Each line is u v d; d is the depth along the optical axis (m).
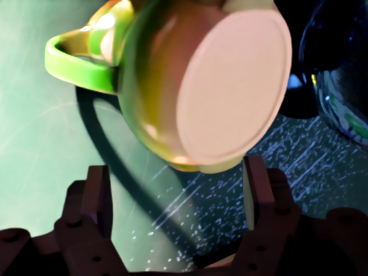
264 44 0.399
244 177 0.286
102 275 0.212
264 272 0.208
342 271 0.242
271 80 0.414
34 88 0.438
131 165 0.513
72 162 0.479
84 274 0.212
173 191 0.551
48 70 0.407
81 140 0.476
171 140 0.389
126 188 0.519
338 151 0.668
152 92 0.377
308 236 0.242
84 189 0.268
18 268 0.233
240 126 0.414
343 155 0.675
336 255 0.240
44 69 0.437
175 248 0.579
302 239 0.242
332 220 0.240
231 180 0.589
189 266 0.599
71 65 0.396
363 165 0.704
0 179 0.449
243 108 0.409
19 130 0.444
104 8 0.431
